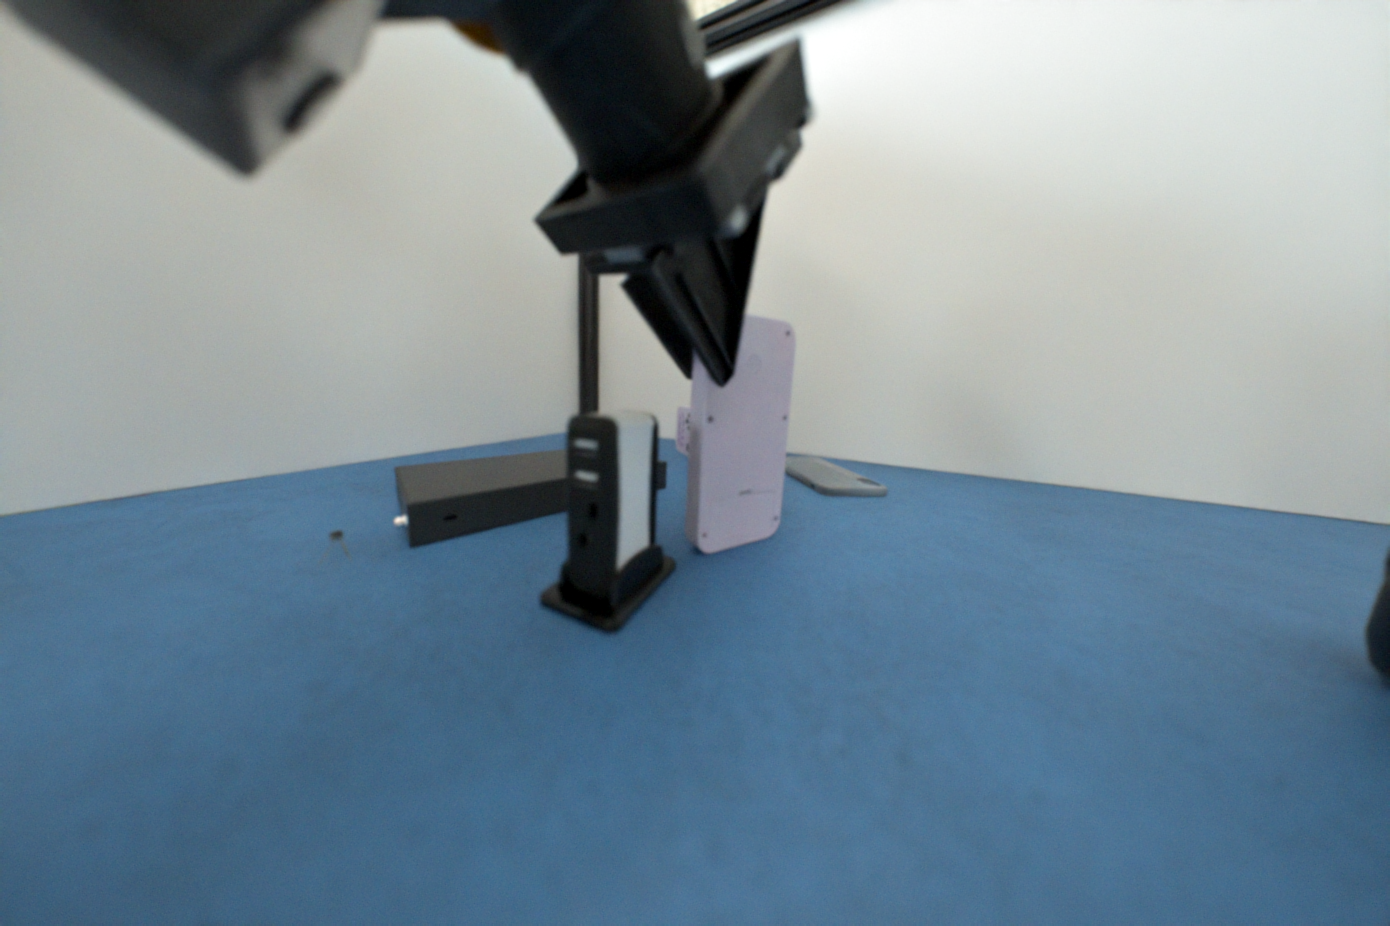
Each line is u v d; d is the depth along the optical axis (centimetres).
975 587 18.5
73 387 24.0
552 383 63.0
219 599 15.1
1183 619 16.5
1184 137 34.1
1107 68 35.8
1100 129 36.5
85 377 24.3
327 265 34.8
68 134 22.9
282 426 33.1
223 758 9.0
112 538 20.0
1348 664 14.0
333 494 28.5
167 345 27.1
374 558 19.0
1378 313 30.6
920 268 44.7
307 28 5.4
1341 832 8.4
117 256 24.9
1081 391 39.5
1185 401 36.1
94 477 25.0
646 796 8.6
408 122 39.6
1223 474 35.6
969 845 7.9
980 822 8.3
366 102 36.1
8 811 7.8
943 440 45.8
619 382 68.1
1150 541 25.6
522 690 11.3
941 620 15.7
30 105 21.8
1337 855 8.0
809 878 7.2
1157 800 8.9
